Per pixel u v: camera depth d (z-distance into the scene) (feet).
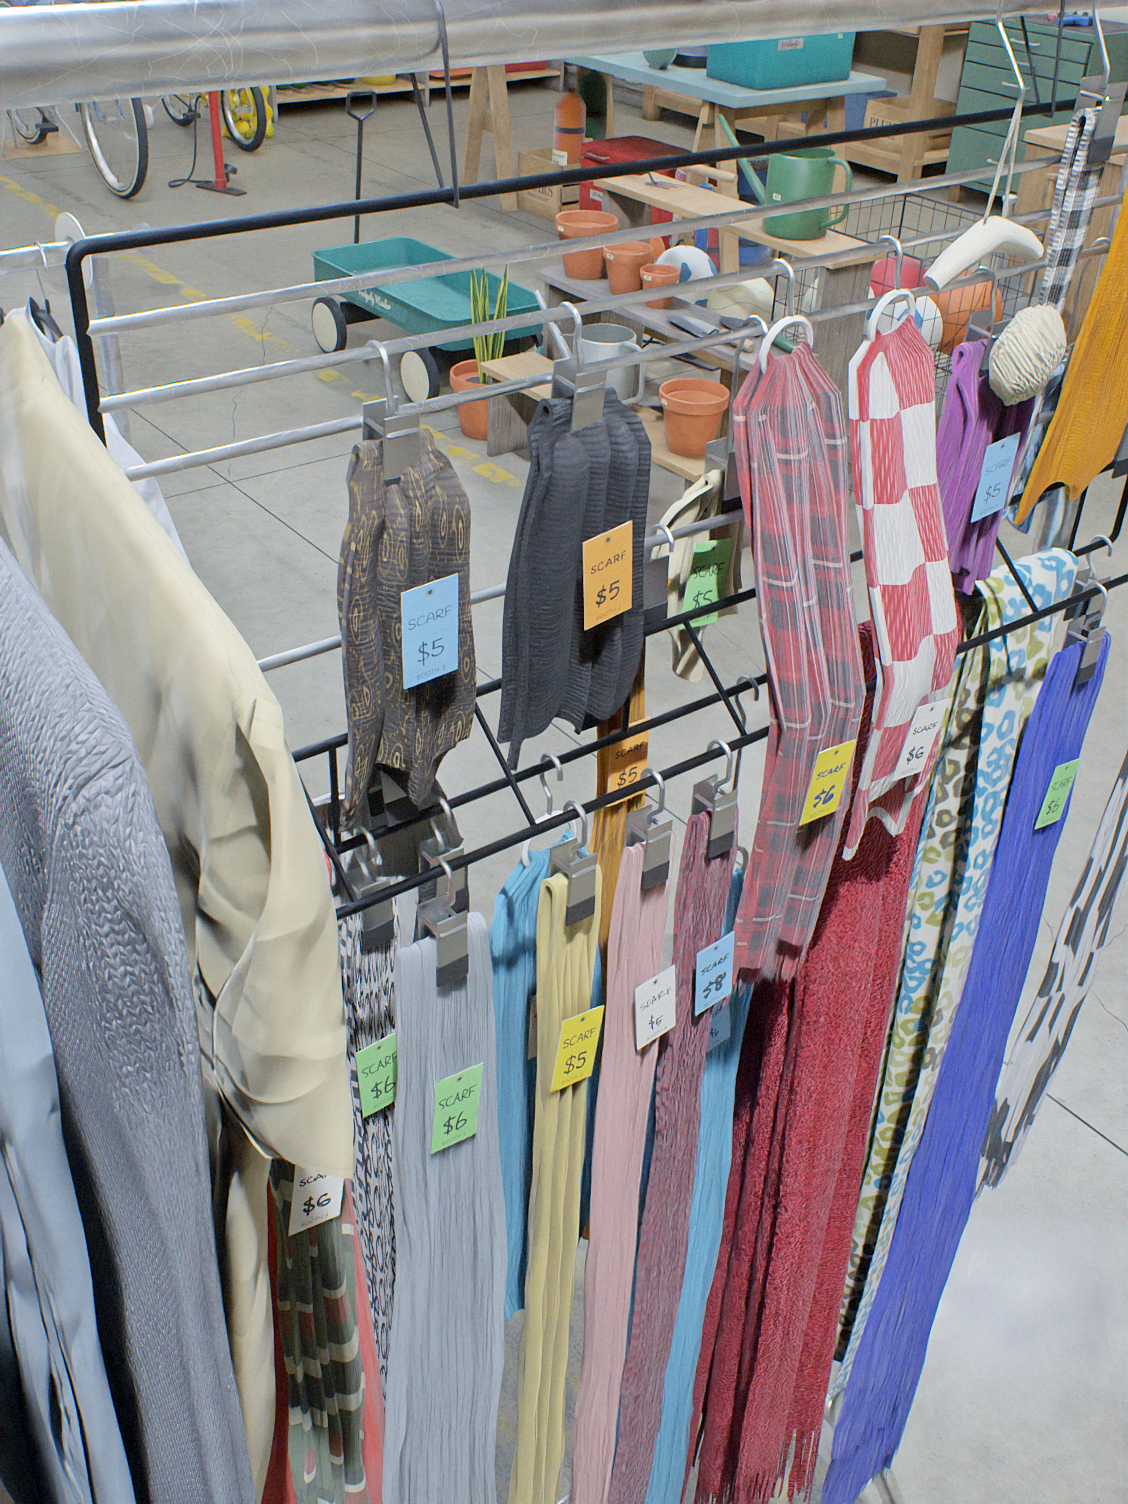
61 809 1.357
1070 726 3.511
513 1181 3.287
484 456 14.872
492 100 21.865
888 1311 4.554
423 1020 2.524
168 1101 1.638
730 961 3.015
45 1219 1.508
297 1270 2.630
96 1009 1.524
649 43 2.182
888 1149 4.327
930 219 23.205
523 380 2.281
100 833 1.359
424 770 2.465
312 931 1.510
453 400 2.213
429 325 15.353
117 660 1.571
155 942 1.429
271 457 14.643
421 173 24.342
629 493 2.384
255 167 24.233
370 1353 3.115
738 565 2.923
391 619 2.226
